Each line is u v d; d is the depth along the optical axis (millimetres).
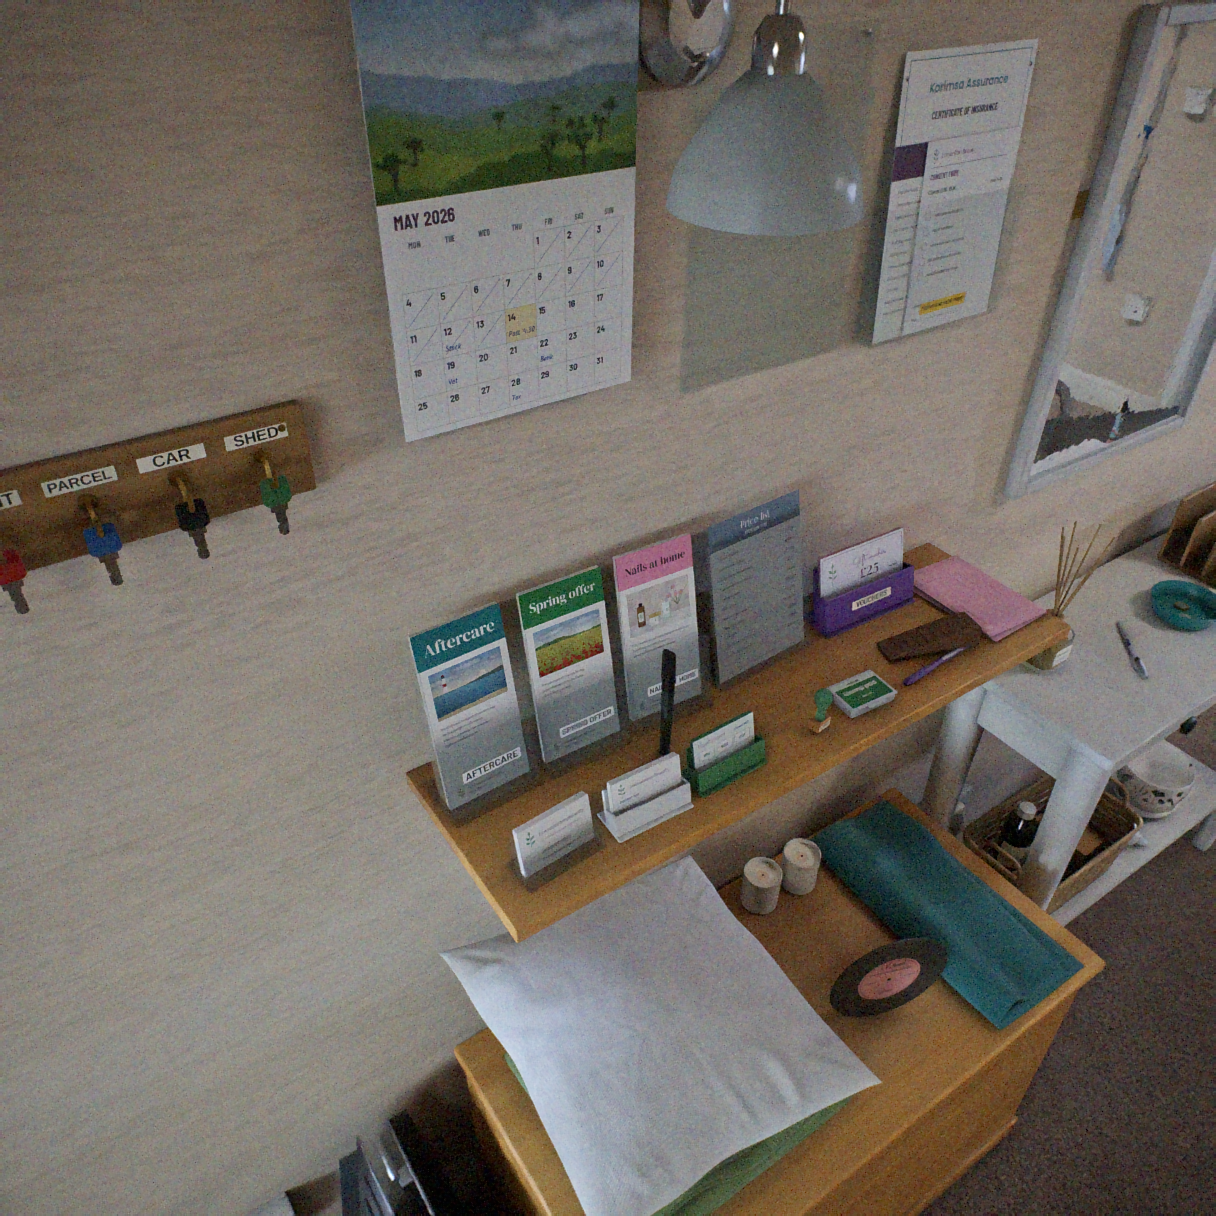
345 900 1153
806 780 1115
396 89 708
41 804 863
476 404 880
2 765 824
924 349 1249
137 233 682
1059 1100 1845
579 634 1071
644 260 935
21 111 612
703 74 853
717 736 1076
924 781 1947
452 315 823
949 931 1486
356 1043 1308
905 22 969
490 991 1152
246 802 993
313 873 1100
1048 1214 1687
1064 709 1532
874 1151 1259
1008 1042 1380
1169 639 1675
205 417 773
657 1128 1025
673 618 1139
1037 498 1620
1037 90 1126
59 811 877
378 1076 1378
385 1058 1365
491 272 823
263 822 1020
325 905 1137
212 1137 1235
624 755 1123
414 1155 1449
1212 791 2205
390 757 1077
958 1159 1681
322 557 899
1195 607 1745
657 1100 1043
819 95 754
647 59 819
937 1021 1402
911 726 1786
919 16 975
